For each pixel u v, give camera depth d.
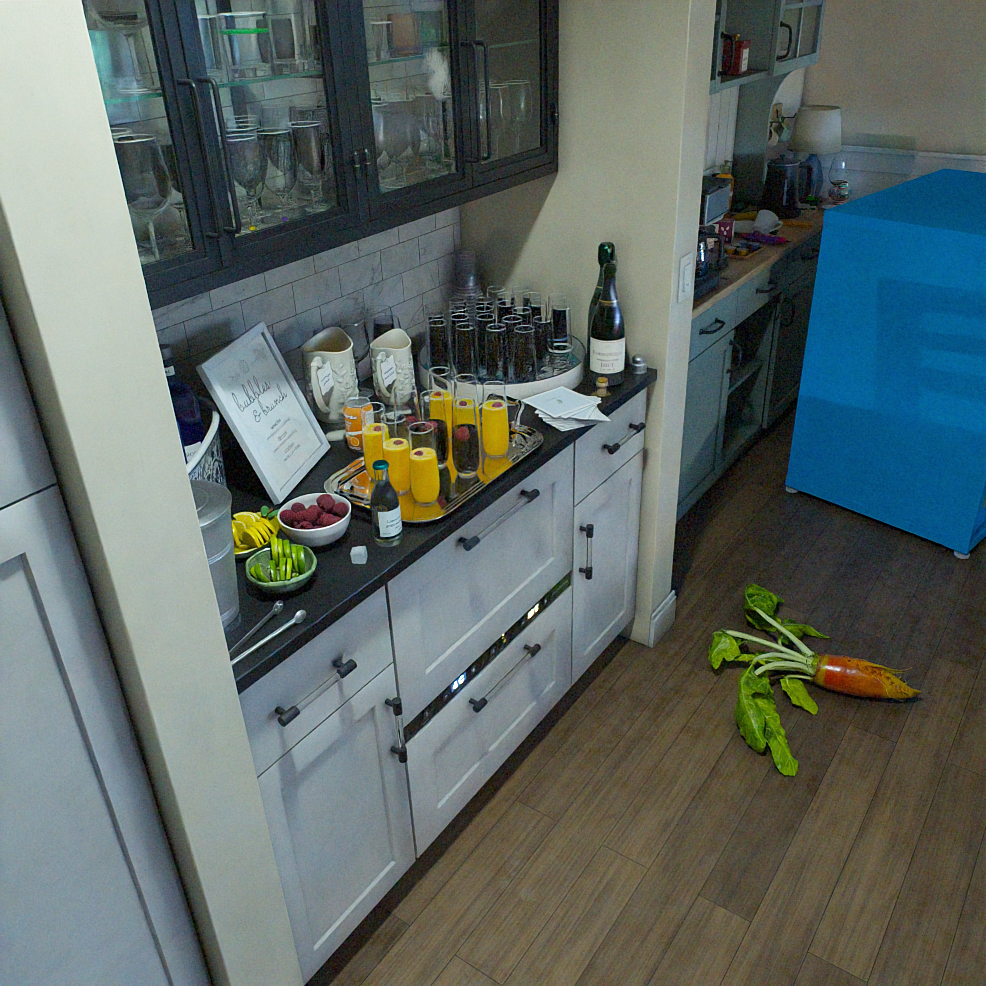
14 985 1.237
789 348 3.937
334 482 1.900
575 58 2.171
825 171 4.672
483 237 2.545
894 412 3.191
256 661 1.431
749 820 2.263
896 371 3.131
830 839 2.206
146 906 1.397
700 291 2.924
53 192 0.942
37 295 0.956
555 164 2.302
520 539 2.091
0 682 1.101
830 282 3.191
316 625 1.518
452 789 2.135
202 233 1.497
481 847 2.219
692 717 2.576
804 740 2.487
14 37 0.872
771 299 3.665
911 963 1.930
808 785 2.352
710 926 2.018
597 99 2.183
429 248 2.487
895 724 2.528
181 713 1.283
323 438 2.038
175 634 1.236
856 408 3.292
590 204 2.312
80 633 1.168
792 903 2.061
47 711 1.166
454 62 1.898
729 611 2.989
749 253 3.365
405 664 1.817
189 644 1.261
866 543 3.307
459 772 2.145
